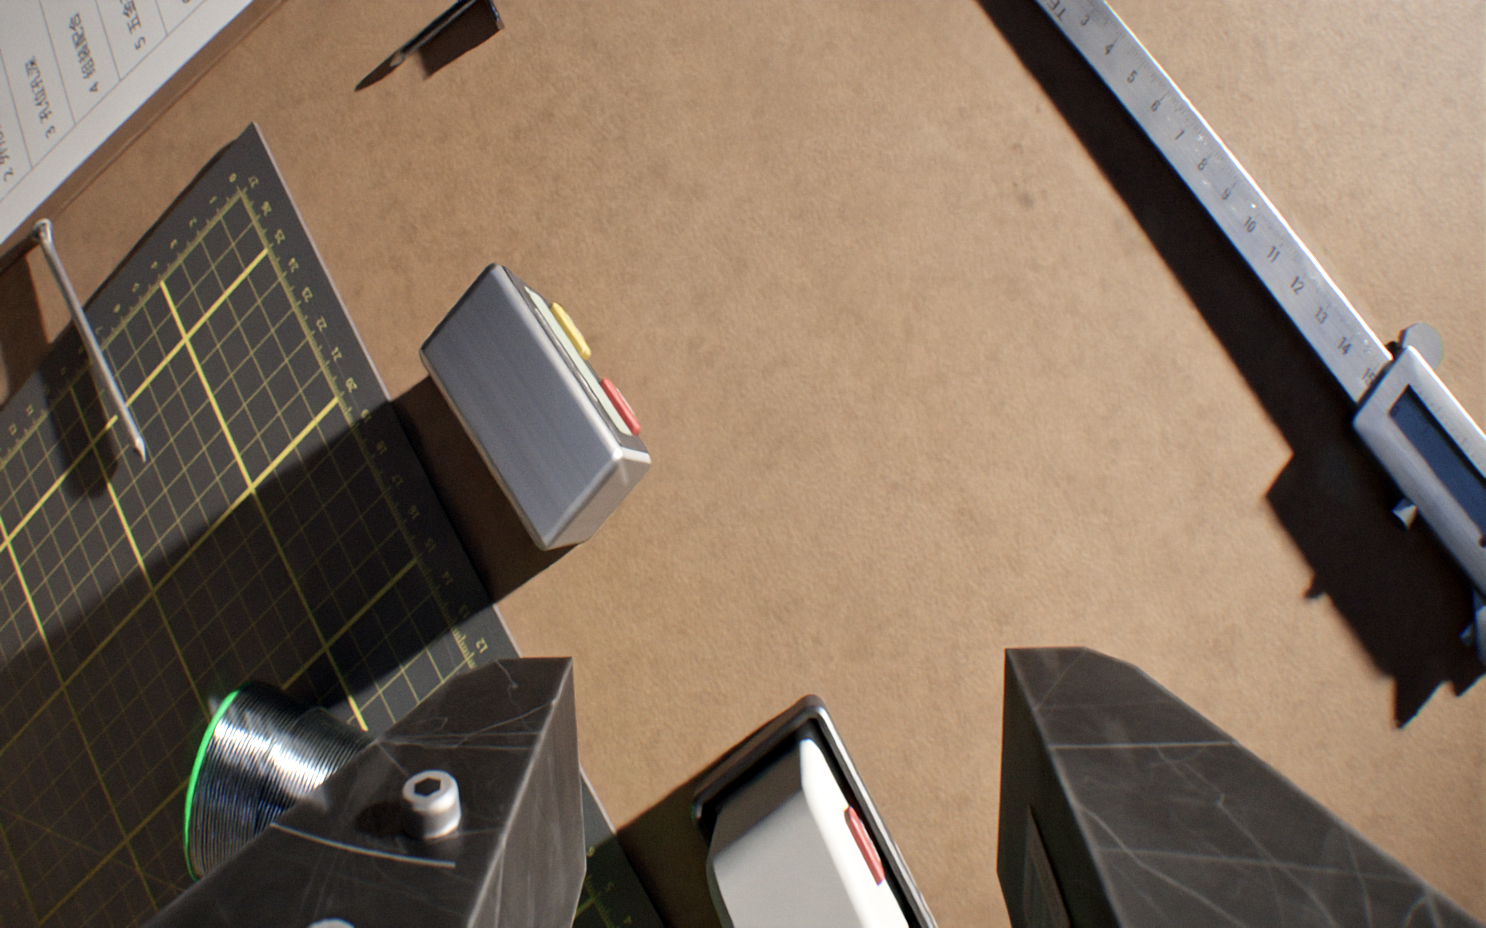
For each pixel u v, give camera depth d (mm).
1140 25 287
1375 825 248
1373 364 258
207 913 84
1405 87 268
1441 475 250
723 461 298
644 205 312
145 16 354
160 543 329
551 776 112
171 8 352
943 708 277
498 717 113
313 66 341
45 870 325
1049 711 102
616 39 320
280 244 332
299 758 267
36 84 362
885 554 286
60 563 337
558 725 117
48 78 361
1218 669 262
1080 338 281
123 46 355
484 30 329
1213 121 279
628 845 291
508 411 255
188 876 314
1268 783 85
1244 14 280
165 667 324
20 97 363
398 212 328
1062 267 284
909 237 294
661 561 298
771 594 291
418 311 323
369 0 339
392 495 314
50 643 334
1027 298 285
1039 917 96
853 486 290
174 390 334
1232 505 266
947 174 294
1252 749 258
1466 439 248
